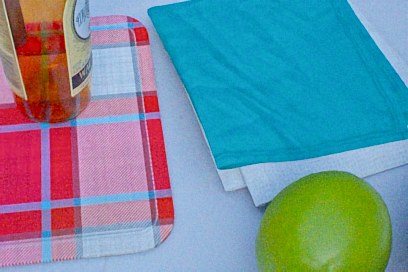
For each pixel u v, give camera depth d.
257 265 0.292
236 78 0.372
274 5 0.411
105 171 0.348
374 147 0.356
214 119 0.343
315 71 0.380
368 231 0.268
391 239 0.283
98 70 0.391
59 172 0.348
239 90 0.366
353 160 0.352
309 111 0.362
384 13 0.427
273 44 0.393
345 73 0.379
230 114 0.349
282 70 0.380
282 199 0.289
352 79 0.376
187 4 0.411
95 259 0.321
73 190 0.341
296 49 0.390
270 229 0.282
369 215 0.273
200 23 0.399
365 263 0.265
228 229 0.332
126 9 0.428
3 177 0.346
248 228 0.332
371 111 0.363
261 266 0.285
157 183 0.344
